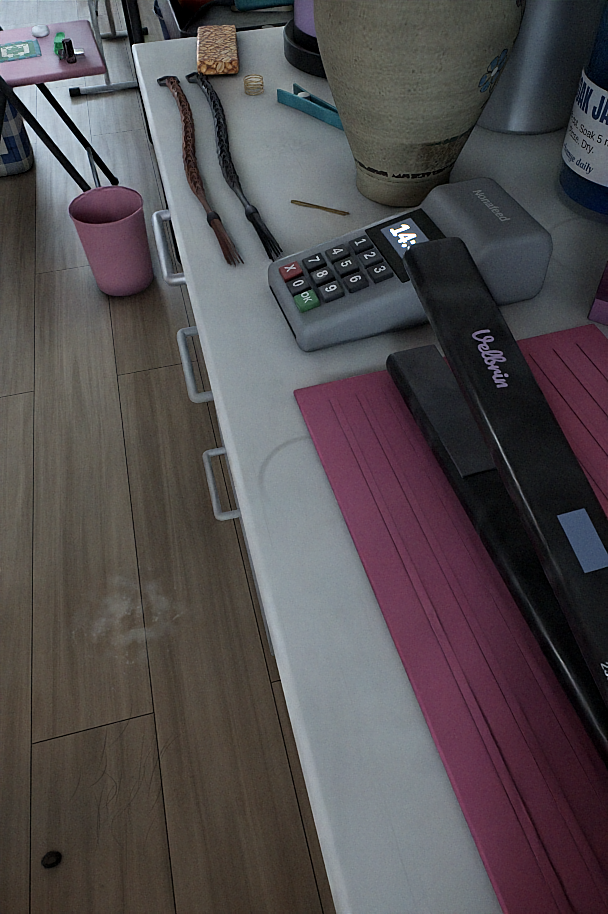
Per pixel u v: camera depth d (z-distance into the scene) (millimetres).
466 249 331
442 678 288
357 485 357
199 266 496
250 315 458
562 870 242
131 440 1470
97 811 996
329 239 515
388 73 441
